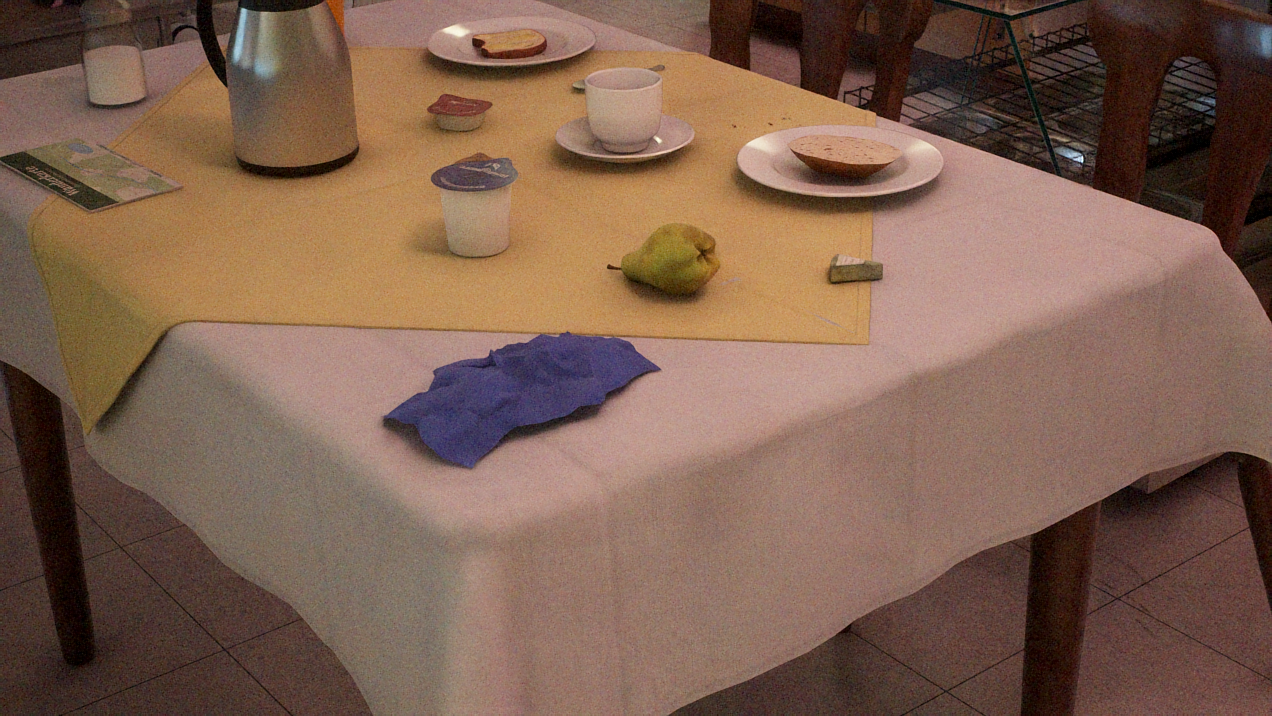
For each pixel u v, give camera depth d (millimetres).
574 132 1906
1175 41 2214
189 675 2369
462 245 1641
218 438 1511
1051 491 1605
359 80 2134
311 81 1802
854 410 1414
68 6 3323
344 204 1773
